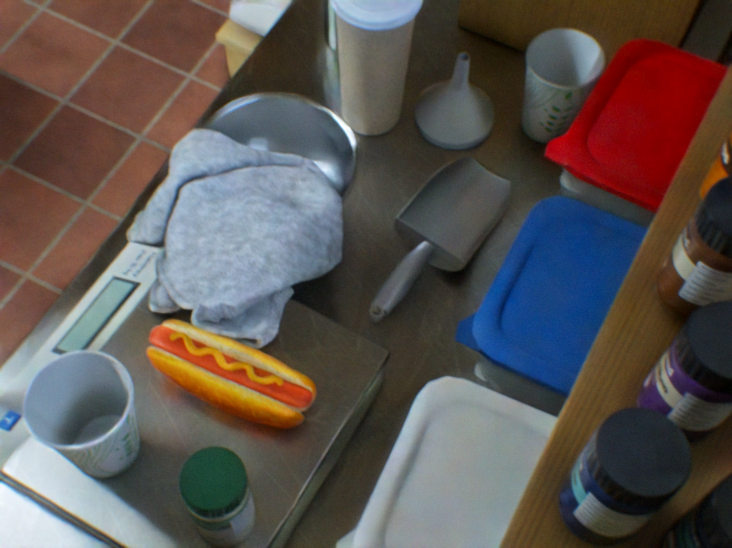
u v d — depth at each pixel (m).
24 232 2.094
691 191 0.726
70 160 2.184
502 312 0.843
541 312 0.844
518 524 0.607
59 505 0.827
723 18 1.207
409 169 1.097
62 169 2.172
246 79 1.153
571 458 0.628
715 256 0.605
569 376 0.813
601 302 0.849
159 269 0.912
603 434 0.525
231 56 2.231
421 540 0.749
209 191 0.966
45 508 0.911
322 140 1.065
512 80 1.160
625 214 0.948
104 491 0.833
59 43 2.340
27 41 2.340
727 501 0.510
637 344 0.667
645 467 0.517
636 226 0.884
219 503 0.722
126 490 0.833
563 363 0.821
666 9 1.034
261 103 1.047
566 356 0.824
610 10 1.068
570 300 0.850
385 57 0.998
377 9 0.955
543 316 0.842
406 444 0.783
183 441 0.854
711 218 0.589
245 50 2.185
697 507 0.537
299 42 1.182
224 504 0.722
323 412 0.868
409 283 0.981
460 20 1.186
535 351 0.826
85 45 2.339
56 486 0.834
